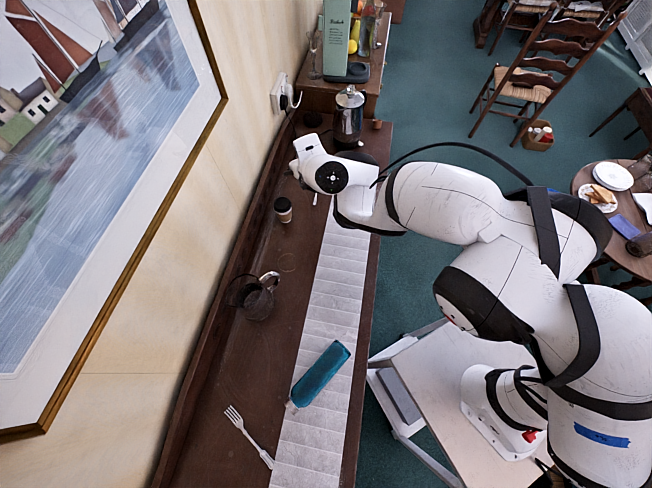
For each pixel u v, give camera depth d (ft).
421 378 2.427
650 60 9.503
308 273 3.029
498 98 9.115
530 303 0.942
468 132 8.360
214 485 2.188
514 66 6.305
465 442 2.212
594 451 1.173
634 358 0.825
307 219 3.357
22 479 1.193
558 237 0.954
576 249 0.945
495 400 1.963
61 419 1.327
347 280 2.987
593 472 1.176
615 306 0.870
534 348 1.200
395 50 10.447
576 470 1.222
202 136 1.980
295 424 2.375
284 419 2.392
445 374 2.442
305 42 4.495
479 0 12.325
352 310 2.835
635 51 10.056
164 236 1.847
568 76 6.143
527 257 0.952
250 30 2.554
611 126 8.485
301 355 2.633
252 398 2.469
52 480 1.335
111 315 1.519
